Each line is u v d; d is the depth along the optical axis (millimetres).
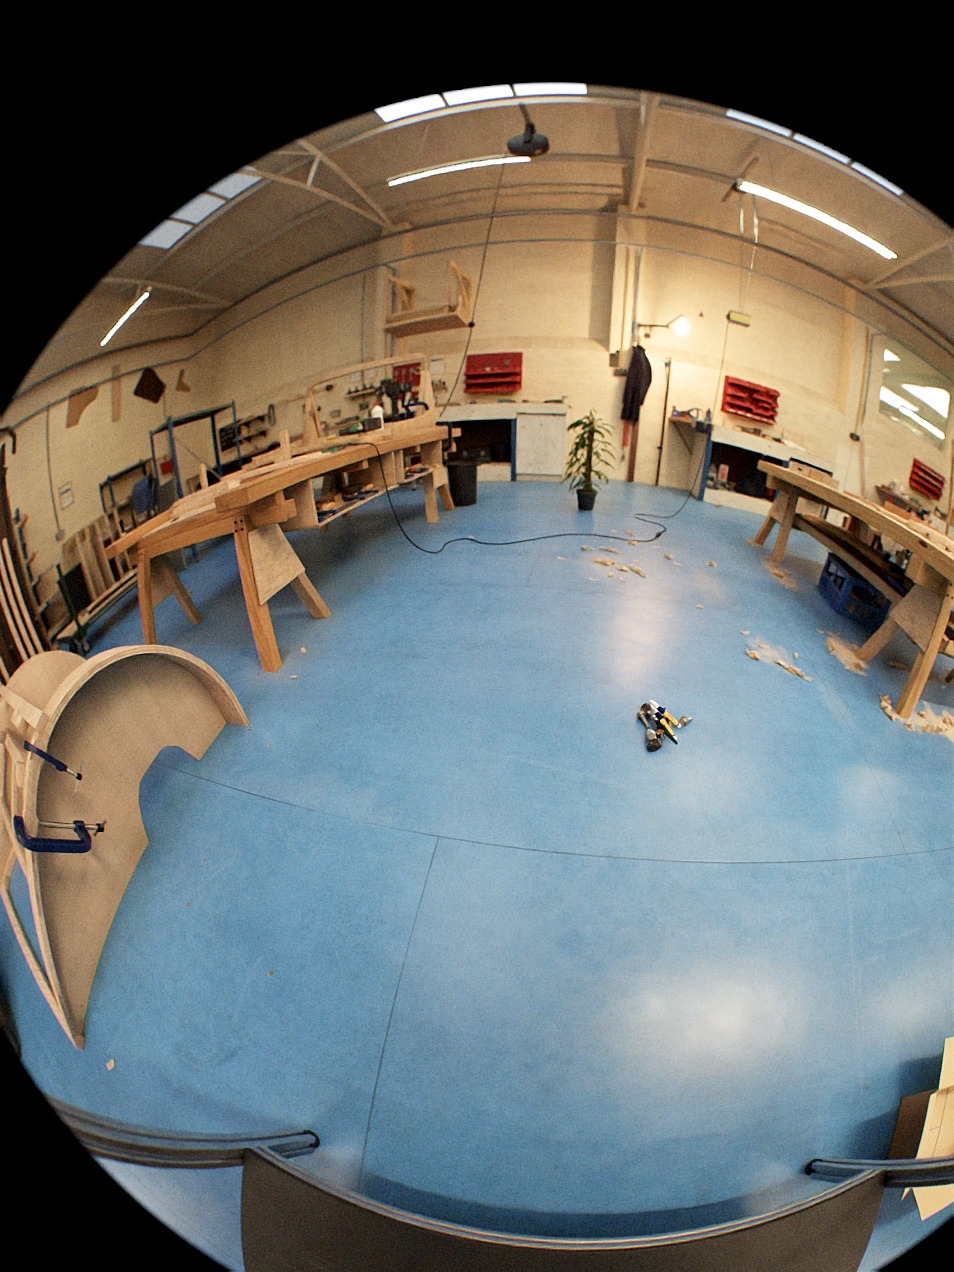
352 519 2742
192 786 800
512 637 1363
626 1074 464
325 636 1358
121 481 2221
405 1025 505
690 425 3667
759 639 1475
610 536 2324
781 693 1213
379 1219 139
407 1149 334
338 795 844
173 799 756
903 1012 444
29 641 681
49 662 606
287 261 1677
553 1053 494
